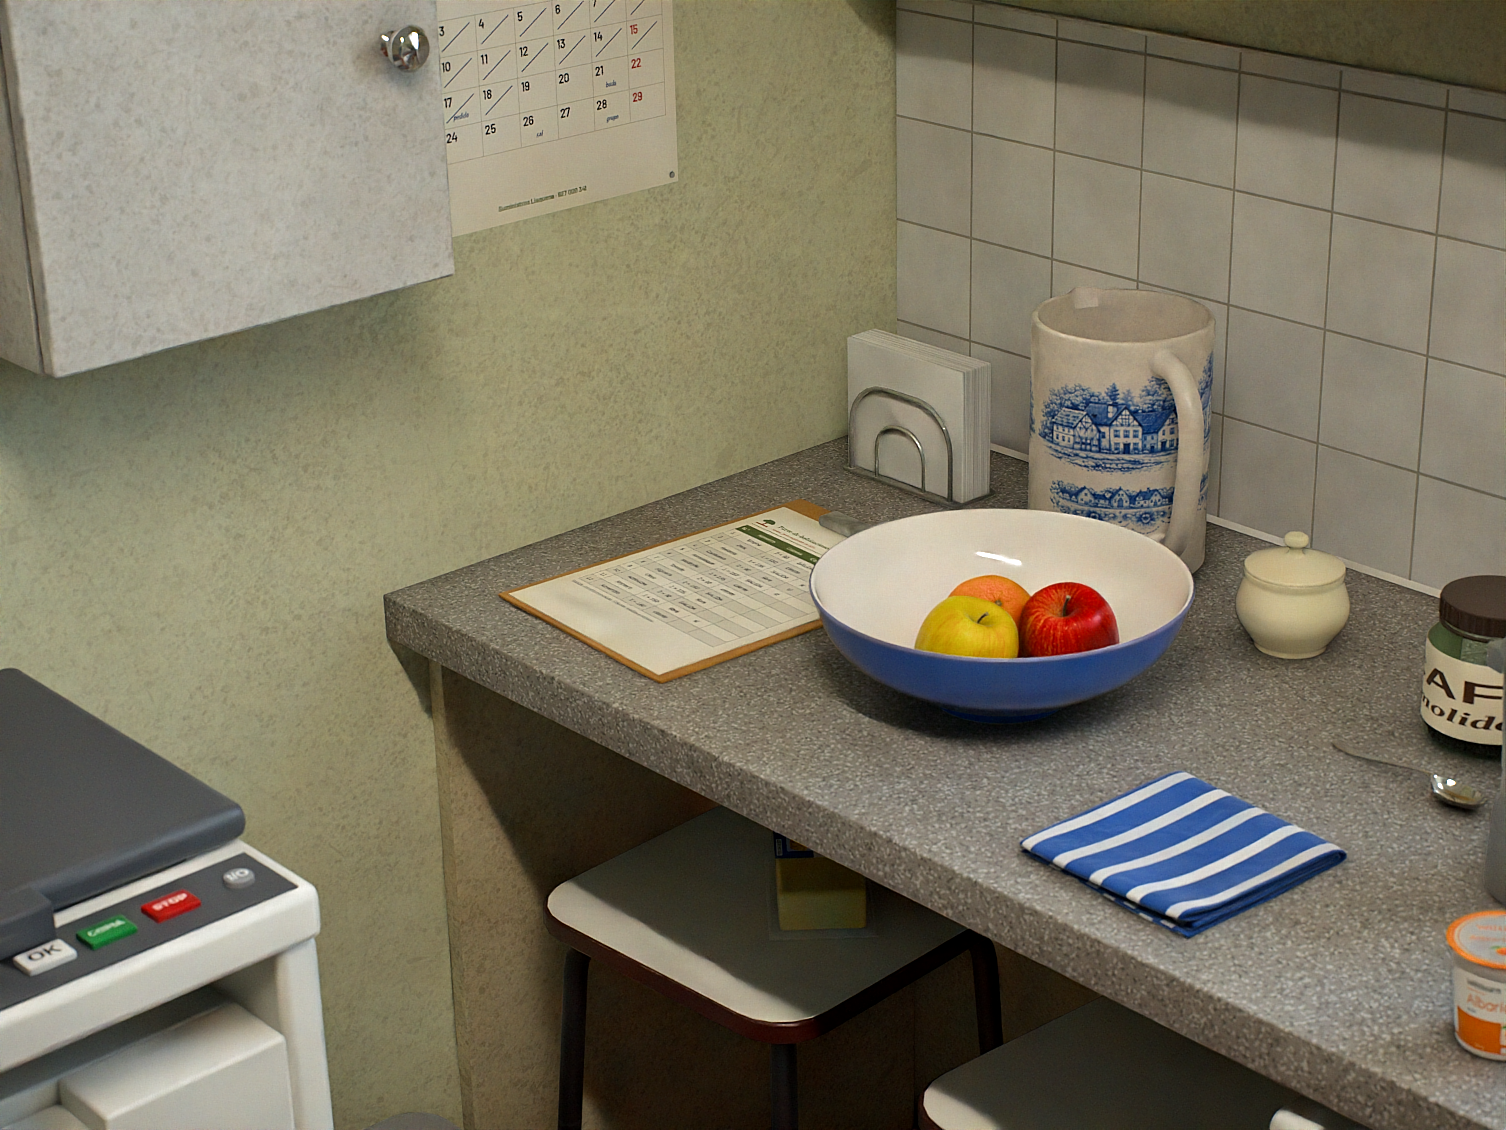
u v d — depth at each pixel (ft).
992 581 6.734
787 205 8.097
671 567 7.533
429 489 7.455
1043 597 6.598
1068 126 7.788
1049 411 7.220
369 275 6.508
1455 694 6.336
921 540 7.042
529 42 7.261
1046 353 7.175
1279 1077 5.381
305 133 6.273
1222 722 6.595
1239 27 7.275
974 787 6.306
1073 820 6.078
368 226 6.466
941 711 6.684
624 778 8.186
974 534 7.073
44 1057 5.359
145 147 5.997
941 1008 9.394
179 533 6.932
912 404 7.976
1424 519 7.236
